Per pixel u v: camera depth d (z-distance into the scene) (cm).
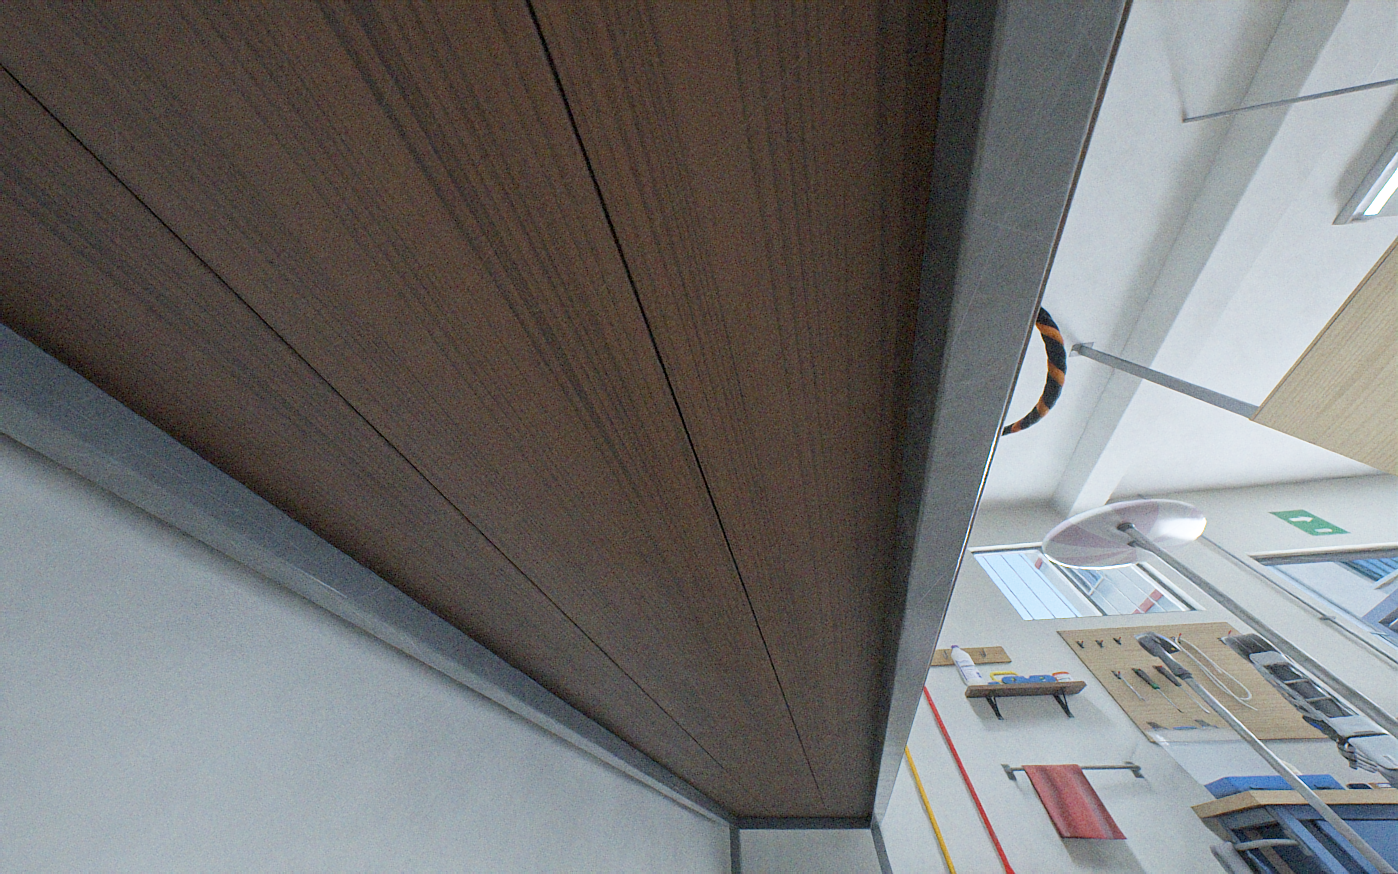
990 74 13.9
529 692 62.2
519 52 16.2
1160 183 169.3
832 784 119.1
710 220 20.2
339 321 24.0
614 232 21.4
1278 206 159.6
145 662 32.3
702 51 16.2
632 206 19.8
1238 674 193.4
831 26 15.6
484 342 24.8
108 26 15.9
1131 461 275.7
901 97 17.0
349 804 43.7
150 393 27.7
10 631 27.1
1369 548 242.9
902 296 22.6
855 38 15.9
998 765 179.8
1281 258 188.3
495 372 26.3
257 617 39.7
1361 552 243.4
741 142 18.1
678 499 34.4
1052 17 12.9
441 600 46.9
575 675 62.5
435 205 19.9
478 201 19.8
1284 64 138.9
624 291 22.6
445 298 23.0
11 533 27.9
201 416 29.0
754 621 49.5
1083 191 171.6
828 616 48.3
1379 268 114.0
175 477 29.9
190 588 35.7
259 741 37.9
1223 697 186.7
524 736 71.7
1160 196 172.5
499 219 20.3
